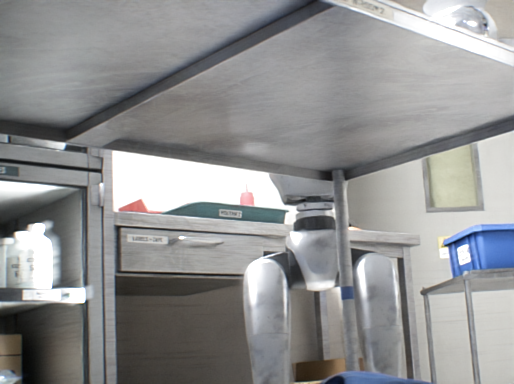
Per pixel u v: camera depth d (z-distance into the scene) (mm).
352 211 4642
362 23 945
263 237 2746
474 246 3427
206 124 1328
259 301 1727
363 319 1746
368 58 1102
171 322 3085
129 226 2400
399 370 1730
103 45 992
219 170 3378
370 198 4681
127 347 2946
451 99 1298
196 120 1304
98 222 2175
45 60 1022
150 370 2986
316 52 1068
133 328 2978
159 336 3039
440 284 3530
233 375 3213
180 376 3061
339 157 1593
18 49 983
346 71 1144
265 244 2745
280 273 1763
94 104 1194
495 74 1200
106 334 2122
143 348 2987
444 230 4728
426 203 4740
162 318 3064
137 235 2412
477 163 4863
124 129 1259
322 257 1790
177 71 1094
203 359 3141
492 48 1089
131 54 1026
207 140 1415
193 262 2518
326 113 1320
